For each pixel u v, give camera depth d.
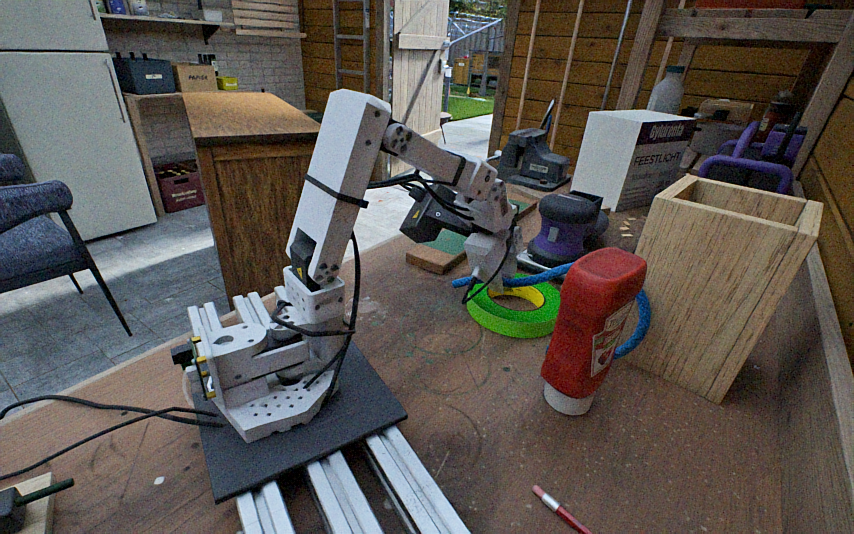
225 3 3.329
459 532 0.285
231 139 1.416
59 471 0.344
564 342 0.380
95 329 1.902
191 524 0.312
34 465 0.339
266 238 1.663
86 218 2.538
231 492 0.295
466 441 0.390
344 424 0.351
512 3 2.715
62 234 1.651
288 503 0.330
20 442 0.365
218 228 1.548
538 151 1.095
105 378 0.436
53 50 2.218
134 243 2.668
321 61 3.896
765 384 0.480
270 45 3.746
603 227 0.784
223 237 1.572
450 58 14.115
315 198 0.319
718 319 0.419
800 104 1.609
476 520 0.326
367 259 0.700
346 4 3.493
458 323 0.553
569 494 0.349
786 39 0.967
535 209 0.958
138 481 0.339
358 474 0.355
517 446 0.388
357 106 0.287
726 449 0.397
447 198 0.493
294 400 0.352
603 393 0.454
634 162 0.917
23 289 2.152
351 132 0.290
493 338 0.529
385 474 0.323
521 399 0.440
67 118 2.307
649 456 0.386
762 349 0.537
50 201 1.465
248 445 0.329
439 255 0.682
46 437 0.371
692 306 0.431
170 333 1.904
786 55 2.056
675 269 0.430
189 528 0.310
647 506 0.343
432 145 0.331
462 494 0.344
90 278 2.278
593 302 0.340
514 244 0.477
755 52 2.118
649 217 0.431
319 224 0.312
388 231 3.040
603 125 0.947
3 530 0.283
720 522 0.334
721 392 0.440
